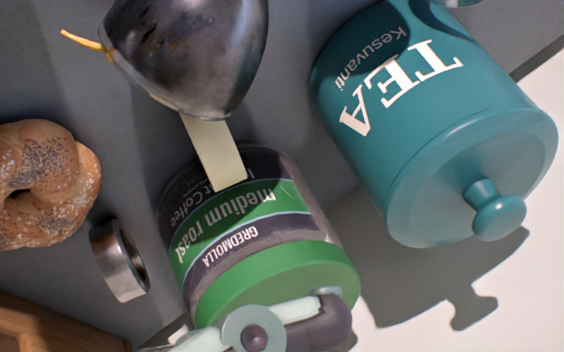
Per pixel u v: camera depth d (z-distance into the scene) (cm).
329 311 16.0
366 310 51.2
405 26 39.9
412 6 41.1
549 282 45.6
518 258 47.2
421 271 50.3
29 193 40.4
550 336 44.3
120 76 38.6
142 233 48.3
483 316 46.9
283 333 15.5
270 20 39.7
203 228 42.0
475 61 38.2
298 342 15.6
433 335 48.0
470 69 37.5
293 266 39.3
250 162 44.1
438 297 48.9
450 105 36.0
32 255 45.8
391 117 37.4
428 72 37.5
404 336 49.0
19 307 47.3
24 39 35.0
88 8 35.1
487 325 46.5
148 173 44.5
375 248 52.9
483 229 36.8
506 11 46.2
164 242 45.8
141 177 44.5
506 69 50.3
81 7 34.9
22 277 46.9
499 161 37.4
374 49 39.6
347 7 41.1
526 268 46.7
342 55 40.9
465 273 48.6
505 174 38.5
